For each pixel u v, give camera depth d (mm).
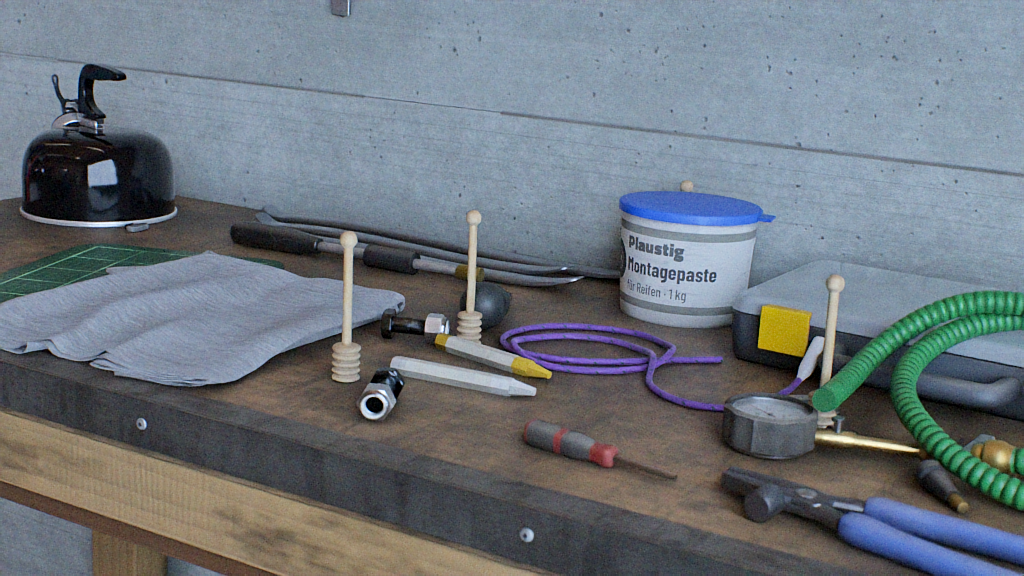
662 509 763
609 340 1098
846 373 908
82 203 1425
